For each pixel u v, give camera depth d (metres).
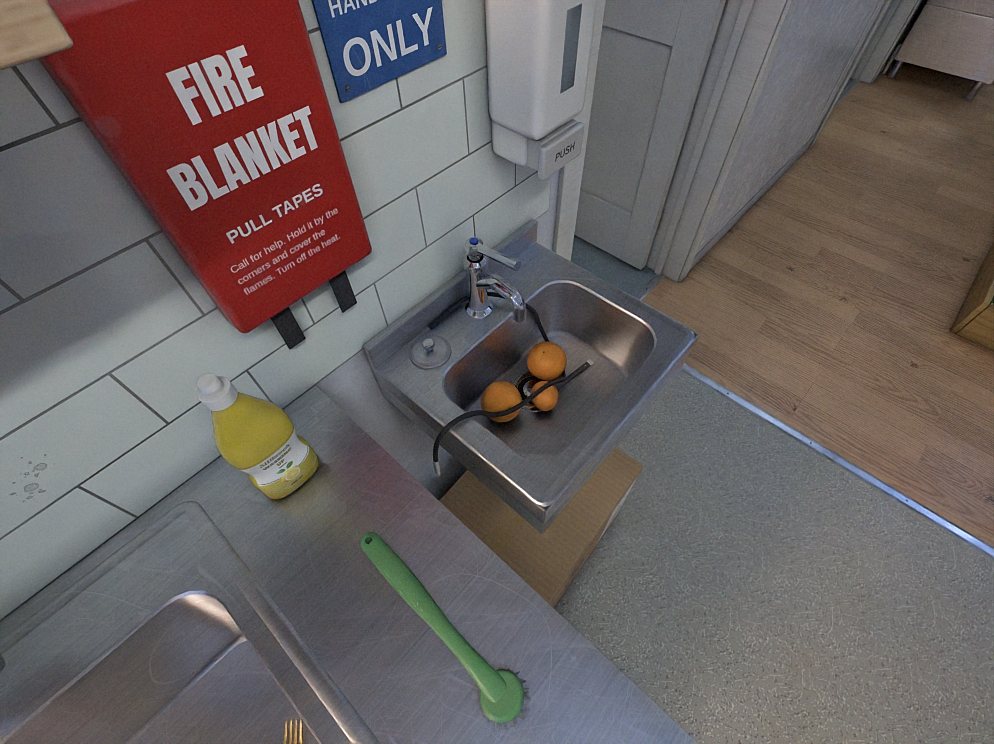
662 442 1.636
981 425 1.650
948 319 1.925
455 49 0.561
